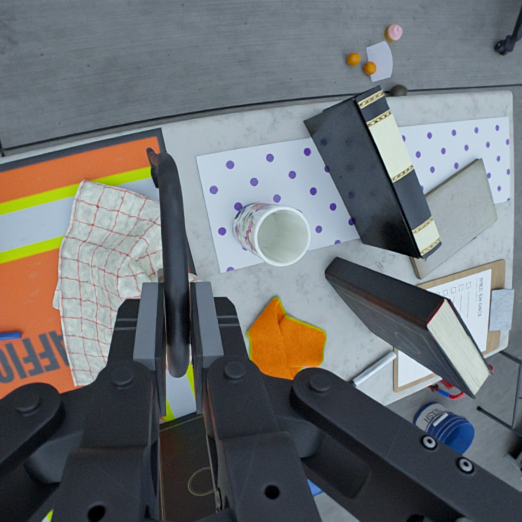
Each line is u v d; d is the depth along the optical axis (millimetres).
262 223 515
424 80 1367
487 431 2076
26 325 448
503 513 52
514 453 2266
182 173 473
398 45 1297
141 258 451
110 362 80
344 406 71
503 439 2168
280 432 60
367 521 69
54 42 953
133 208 438
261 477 50
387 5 1245
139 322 88
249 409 67
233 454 53
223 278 525
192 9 1050
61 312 452
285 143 506
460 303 688
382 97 378
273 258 444
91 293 446
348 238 573
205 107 1140
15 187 408
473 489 55
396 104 548
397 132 394
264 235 520
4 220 412
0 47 913
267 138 498
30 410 58
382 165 405
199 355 81
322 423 69
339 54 1235
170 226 103
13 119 967
